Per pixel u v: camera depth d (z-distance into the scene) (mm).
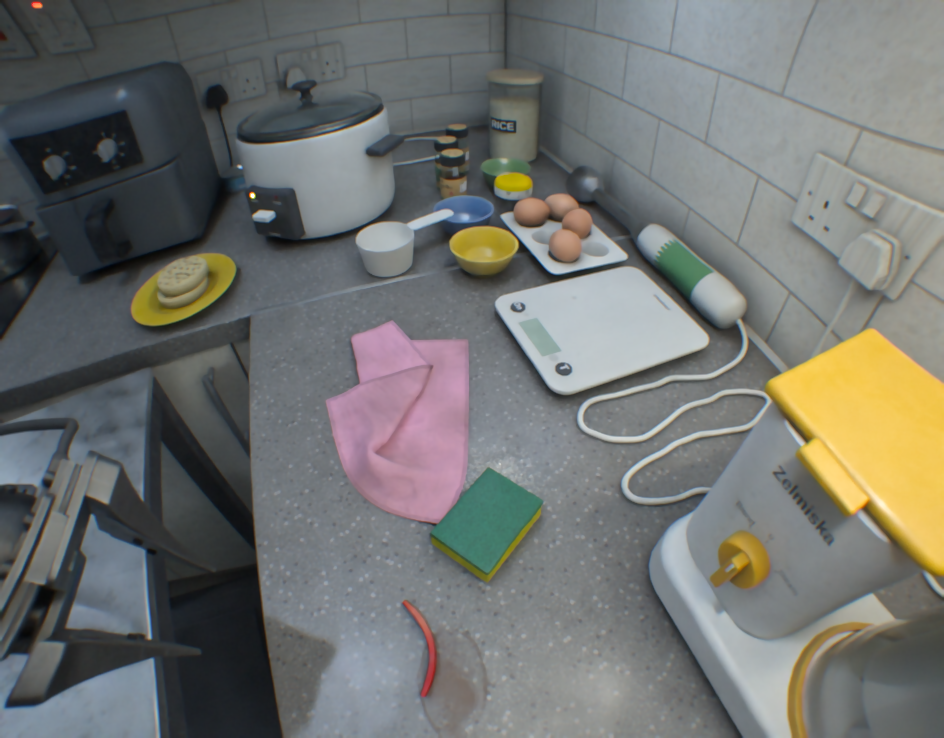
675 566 311
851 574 180
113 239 615
